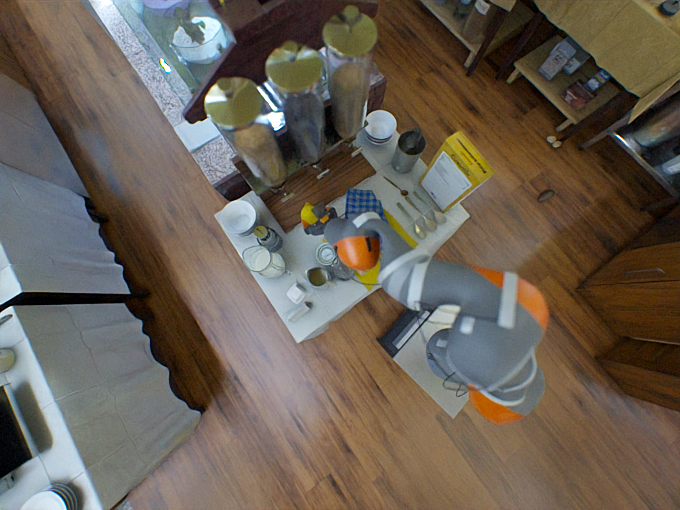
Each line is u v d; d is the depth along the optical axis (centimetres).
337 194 101.7
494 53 207.4
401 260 53.2
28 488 83.5
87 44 211.1
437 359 101.0
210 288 170.8
